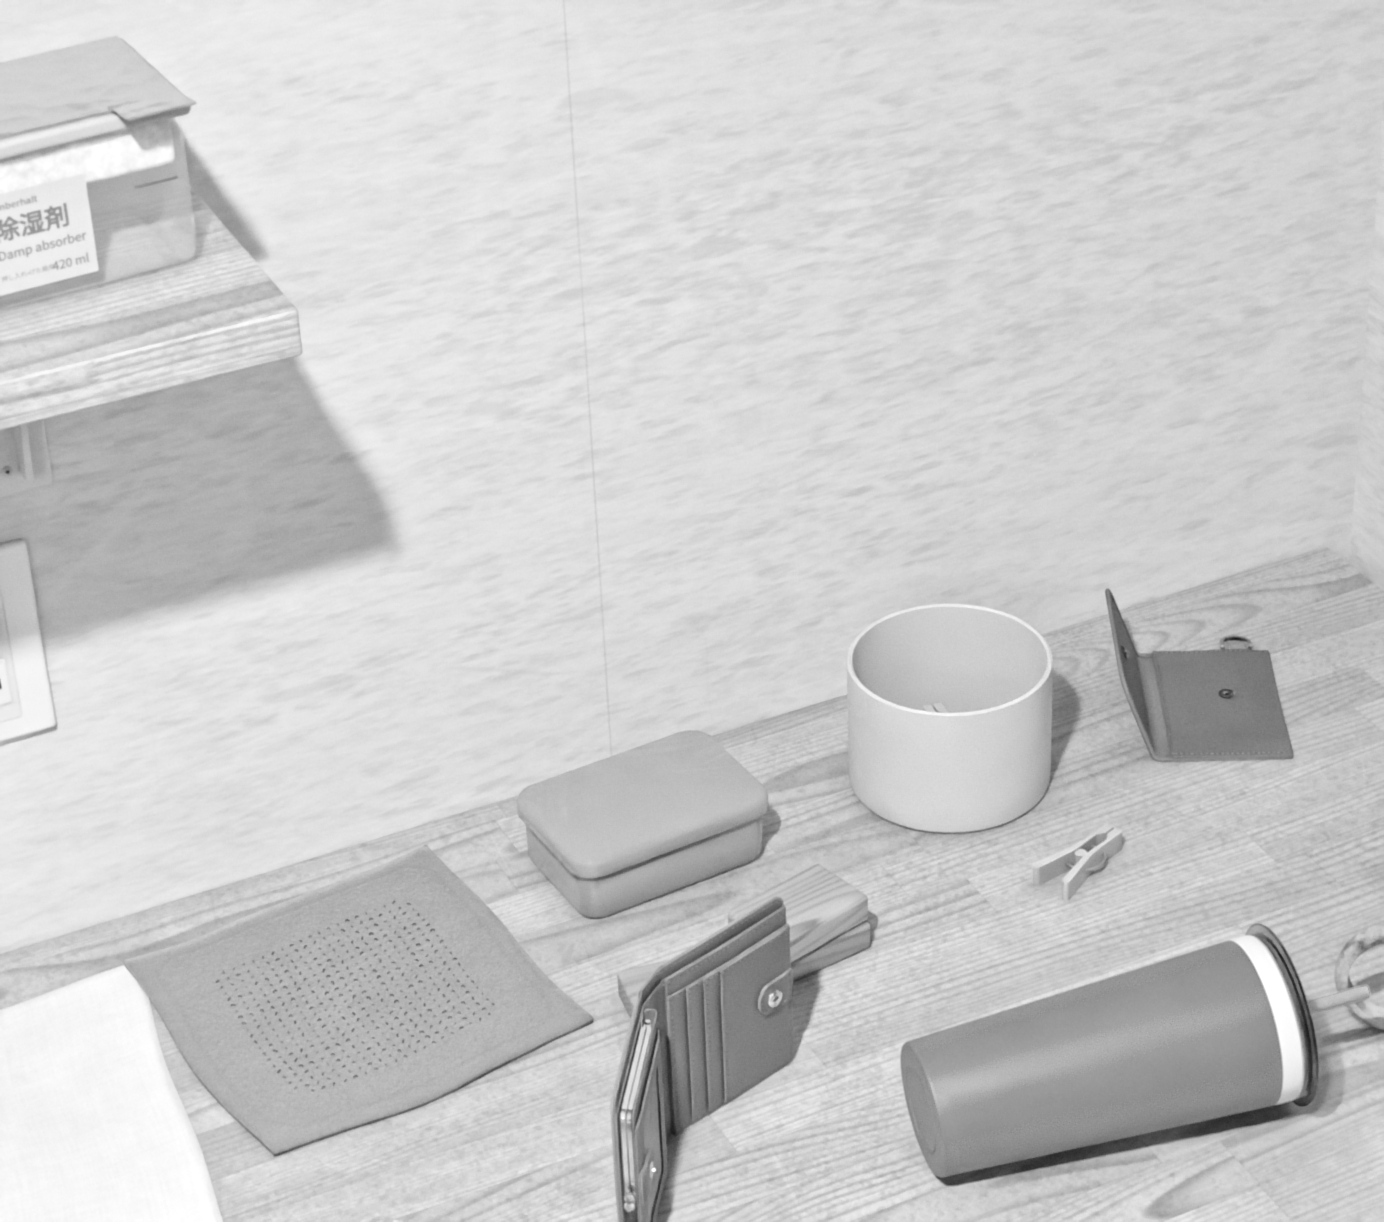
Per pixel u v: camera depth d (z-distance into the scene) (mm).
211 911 1964
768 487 2033
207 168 1767
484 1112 1802
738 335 1971
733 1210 1730
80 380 1555
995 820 2001
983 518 2122
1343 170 2122
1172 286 2103
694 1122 1787
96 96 1589
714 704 2094
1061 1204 1725
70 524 1829
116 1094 1825
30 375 1543
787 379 2002
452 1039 1848
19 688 1856
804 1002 1872
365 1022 1865
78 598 1853
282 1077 1826
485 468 1934
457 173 1836
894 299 2010
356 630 1947
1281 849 1978
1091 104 2009
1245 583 2231
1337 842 1982
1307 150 2101
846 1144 1770
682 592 2041
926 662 2078
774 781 2056
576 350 1925
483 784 2041
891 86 1938
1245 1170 1741
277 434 1862
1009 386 2082
